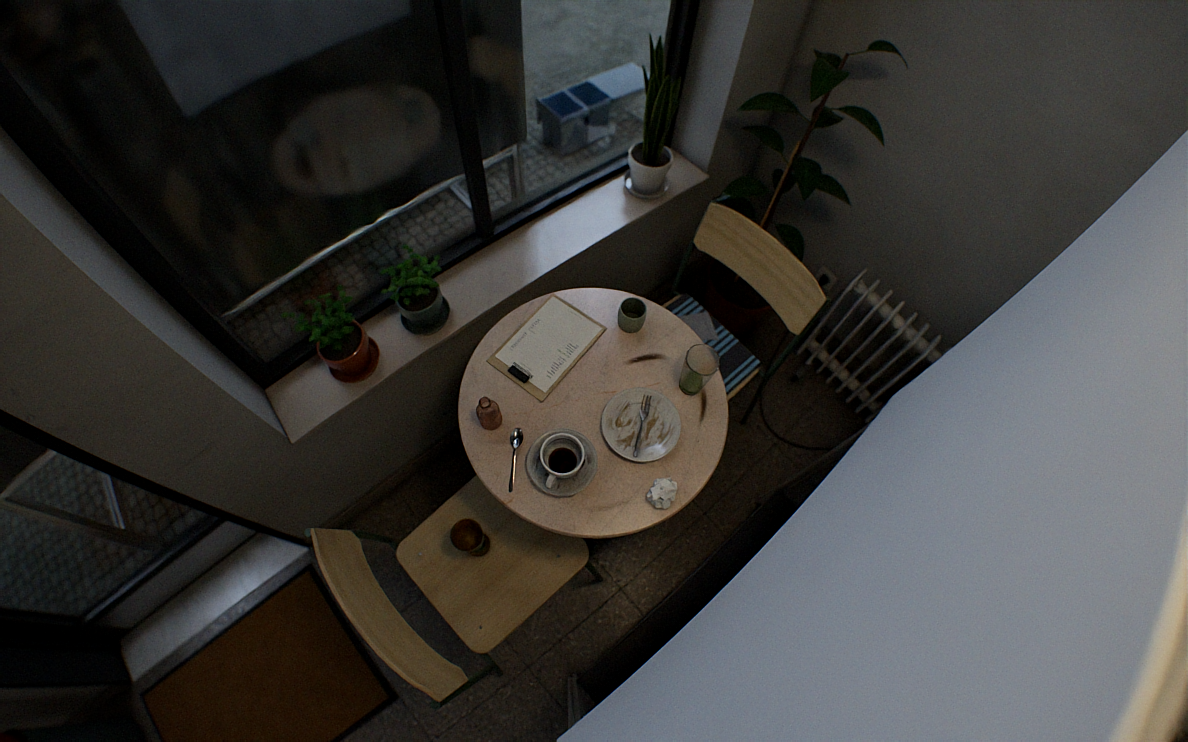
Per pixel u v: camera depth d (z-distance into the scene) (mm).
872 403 1772
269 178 929
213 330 927
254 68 733
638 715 506
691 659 559
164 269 750
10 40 400
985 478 307
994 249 1215
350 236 1246
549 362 1109
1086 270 404
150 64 591
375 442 1419
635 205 1498
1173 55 579
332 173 1040
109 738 1052
